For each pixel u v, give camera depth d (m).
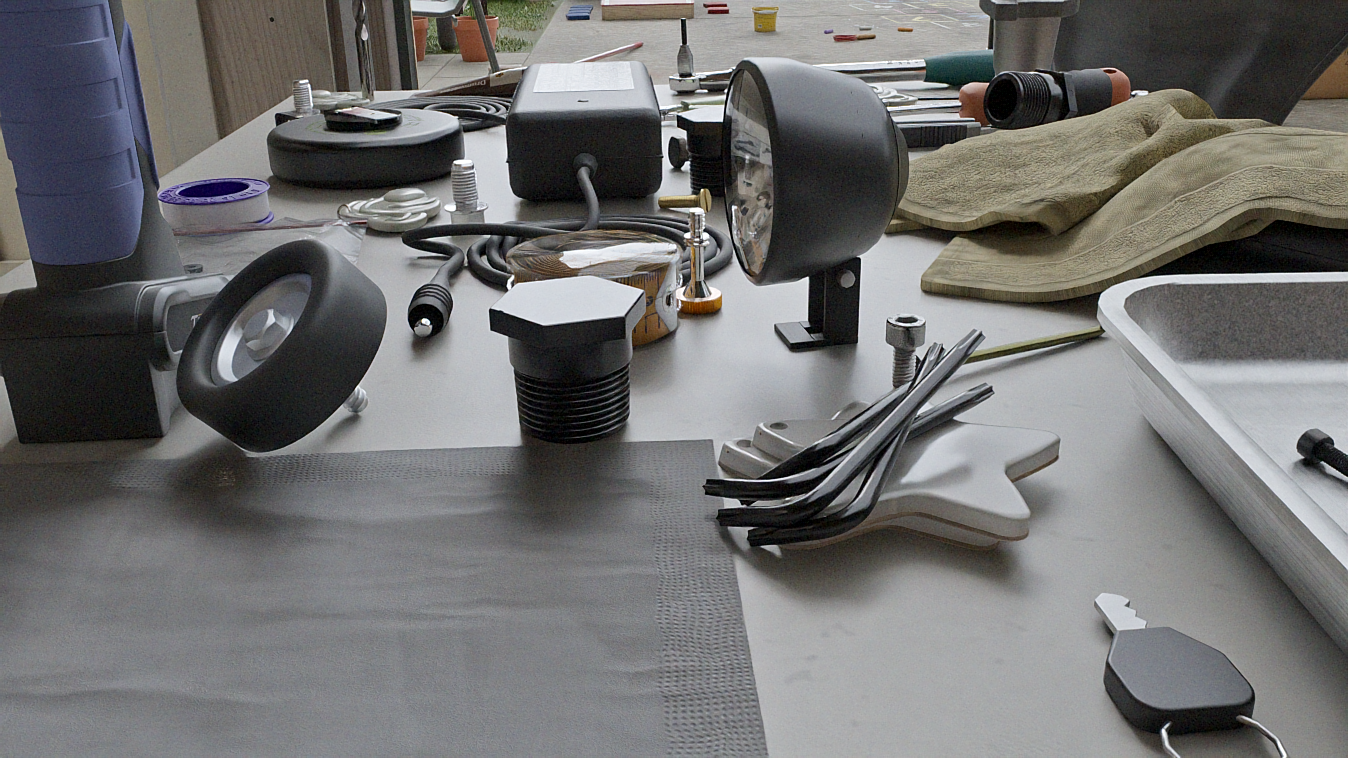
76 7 0.321
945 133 0.698
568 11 8.336
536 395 0.339
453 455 0.335
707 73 0.890
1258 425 0.335
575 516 0.301
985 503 0.281
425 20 6.306
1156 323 0.362
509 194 0.615
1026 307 0.441
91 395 0.343
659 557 0.282
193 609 0.266
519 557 0.284
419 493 0.314
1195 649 0.236
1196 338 0.365
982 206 0.522
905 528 0.292
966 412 0.357
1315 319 0.364
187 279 0.380
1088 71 0.751
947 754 0.219
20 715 0.233
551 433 0.341
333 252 0.336
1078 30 1.593
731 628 0.255
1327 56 1.277
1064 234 0.485
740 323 0.431
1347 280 0.363
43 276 0.343
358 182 0.625
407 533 0.295
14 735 0.227
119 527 0.301
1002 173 0.537
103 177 0.337
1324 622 0.242
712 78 0.888
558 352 0.328
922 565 0.278
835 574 0.276
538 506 0.306
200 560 0.285
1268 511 0.256
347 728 0.227
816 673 0.242
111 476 0.327
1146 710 0.221
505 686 0.238
